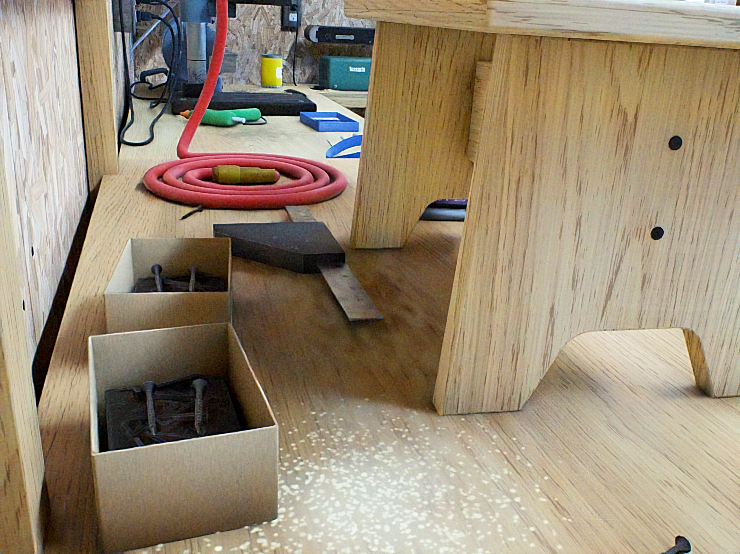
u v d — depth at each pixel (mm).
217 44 992
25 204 493
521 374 404
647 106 359
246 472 298
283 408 403
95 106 876
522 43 335
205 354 391
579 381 452
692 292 406
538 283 384
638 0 307
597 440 389
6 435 252
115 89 1603
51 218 605
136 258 523
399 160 654
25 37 518
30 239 505
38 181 549
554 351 402
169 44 1961
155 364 382
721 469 368
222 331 390
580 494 343
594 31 308
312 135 1568
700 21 315
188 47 1785
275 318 518
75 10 832
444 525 317
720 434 401
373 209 666
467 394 401
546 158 358
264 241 625
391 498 331
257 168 893
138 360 378
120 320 425
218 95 1878
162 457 281
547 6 300
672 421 412
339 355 468
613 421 408
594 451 378
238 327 500
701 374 439
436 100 640
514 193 362
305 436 377
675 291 404
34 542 271
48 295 570
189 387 377
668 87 357
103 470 273
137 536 290
